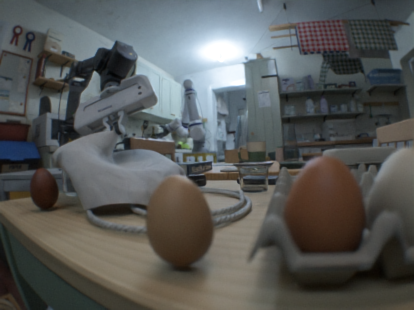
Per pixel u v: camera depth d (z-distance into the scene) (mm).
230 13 2012
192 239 95
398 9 1411
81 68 554
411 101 1963
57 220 178
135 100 382
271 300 74
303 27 1544
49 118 1205
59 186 495
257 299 76
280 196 115
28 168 1052
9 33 1026
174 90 3309
